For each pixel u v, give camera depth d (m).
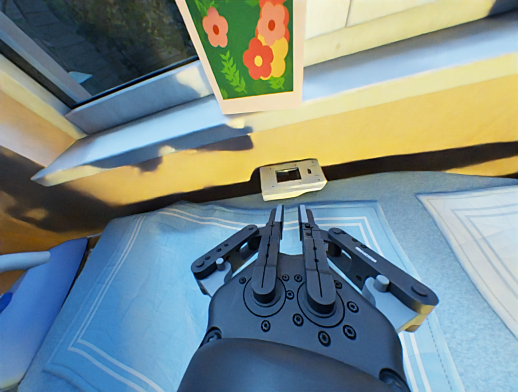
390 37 0.212
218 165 0.309
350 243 0.090
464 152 0.311
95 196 0.383
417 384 0.137
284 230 0.256
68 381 0.204
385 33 0.208
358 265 0.082
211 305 0.066
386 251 0.203
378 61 0.195
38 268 0.283
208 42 0.142
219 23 0.127
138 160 0.246
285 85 0.156
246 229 0.117
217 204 0.325
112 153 0.235
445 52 0.170
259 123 0.201
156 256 0.286
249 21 0.121
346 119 0.232
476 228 0.192
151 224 0.334
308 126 0.240
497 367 0.131
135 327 0.225
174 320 0.218
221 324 0.057
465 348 0.142
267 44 0.131
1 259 0.246
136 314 0.235
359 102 0.182
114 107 0.276
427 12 0.191
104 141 0.276
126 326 0.229
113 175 0.315
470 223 0.197
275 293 0.065
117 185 0.347
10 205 0.397
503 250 0.174
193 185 0.366
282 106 0.178
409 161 0.329
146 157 0.241
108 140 0.274
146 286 0.258
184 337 0.202
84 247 0.360
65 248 0.328
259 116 0.193
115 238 0.342
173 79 0.245
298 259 0.084
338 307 0.059
